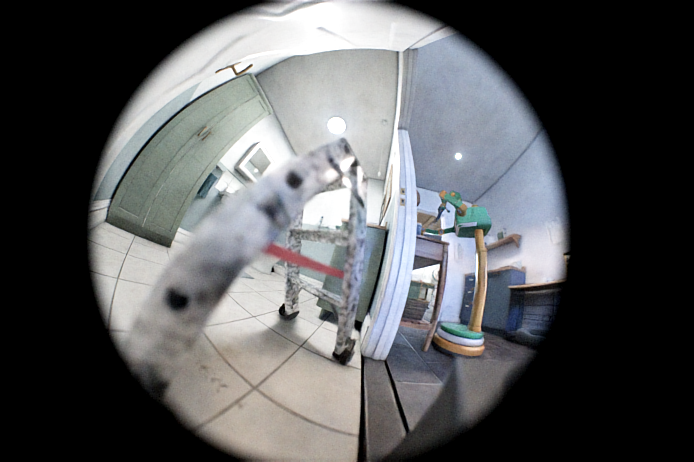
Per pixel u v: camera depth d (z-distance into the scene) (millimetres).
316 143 2118
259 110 1008
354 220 394
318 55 629
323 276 2077
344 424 101
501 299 584
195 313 92
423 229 1138
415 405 131
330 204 2570
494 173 958
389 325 473
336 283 907
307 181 231
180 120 366
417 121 1115
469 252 1530
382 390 222
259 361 257
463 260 1530
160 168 394
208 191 1078
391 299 527
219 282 123
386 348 438
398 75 645
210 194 1162
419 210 2111
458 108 638
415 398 160
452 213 1866
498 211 1042
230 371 167
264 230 174
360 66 697
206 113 532
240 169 1389
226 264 132
